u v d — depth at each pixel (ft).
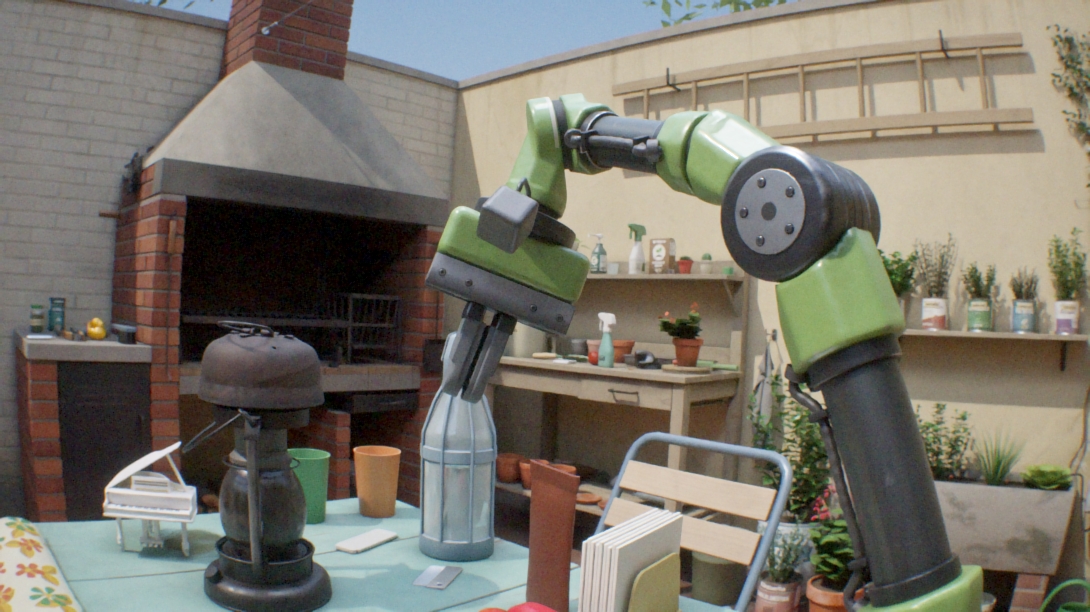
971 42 7.399
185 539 2.648
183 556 2.646
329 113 10.271
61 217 8.845
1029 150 7.105
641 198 11.214
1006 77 7.275
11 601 1.680
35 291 8.557
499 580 2.835
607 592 2.187
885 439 0.943
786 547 7.463
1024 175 7.166
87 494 7.091
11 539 2.108
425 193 10.874
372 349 11.749
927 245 7.939
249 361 2.267
